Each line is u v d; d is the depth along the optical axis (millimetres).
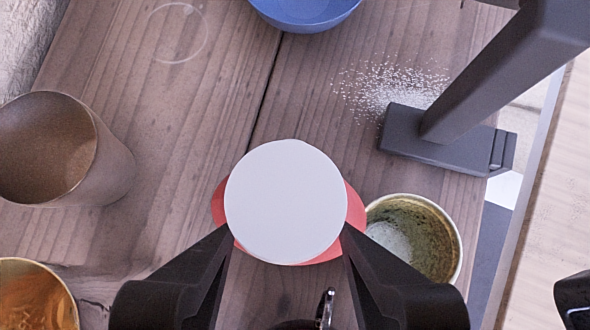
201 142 349
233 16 375
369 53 366
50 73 365
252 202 156
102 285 225
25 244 332
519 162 1181
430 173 341
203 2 379
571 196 415
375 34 370
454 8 375
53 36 408
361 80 360
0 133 271
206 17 376
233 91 359
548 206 413
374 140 348
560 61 184
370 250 152
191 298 120
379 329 147
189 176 343
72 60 368
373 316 150
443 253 281
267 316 318
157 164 346
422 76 360
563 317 133
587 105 436
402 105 342
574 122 432
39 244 332
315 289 322
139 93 360
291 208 155
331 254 190
